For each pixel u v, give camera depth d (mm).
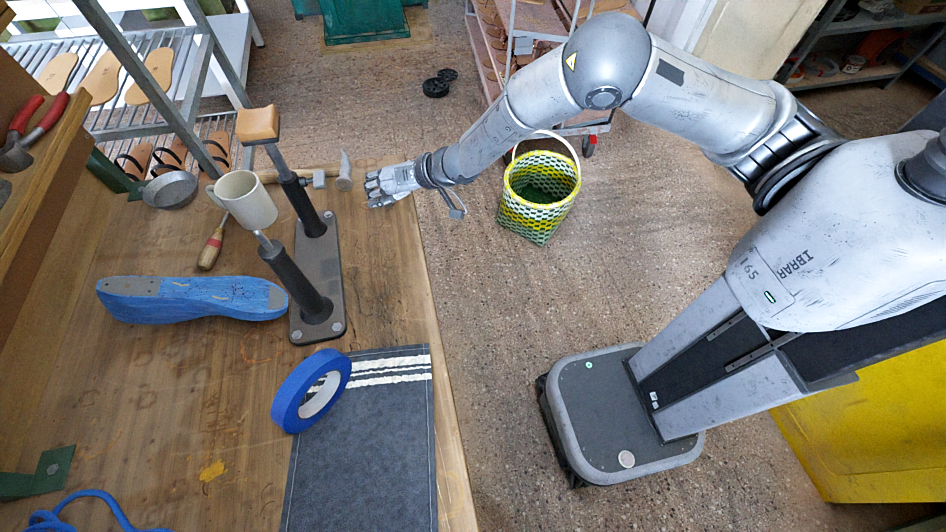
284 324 671
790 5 1710
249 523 515
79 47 973
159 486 537
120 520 508
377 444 565
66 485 536
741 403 805
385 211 814
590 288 1715
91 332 659
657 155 2195
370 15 2649
